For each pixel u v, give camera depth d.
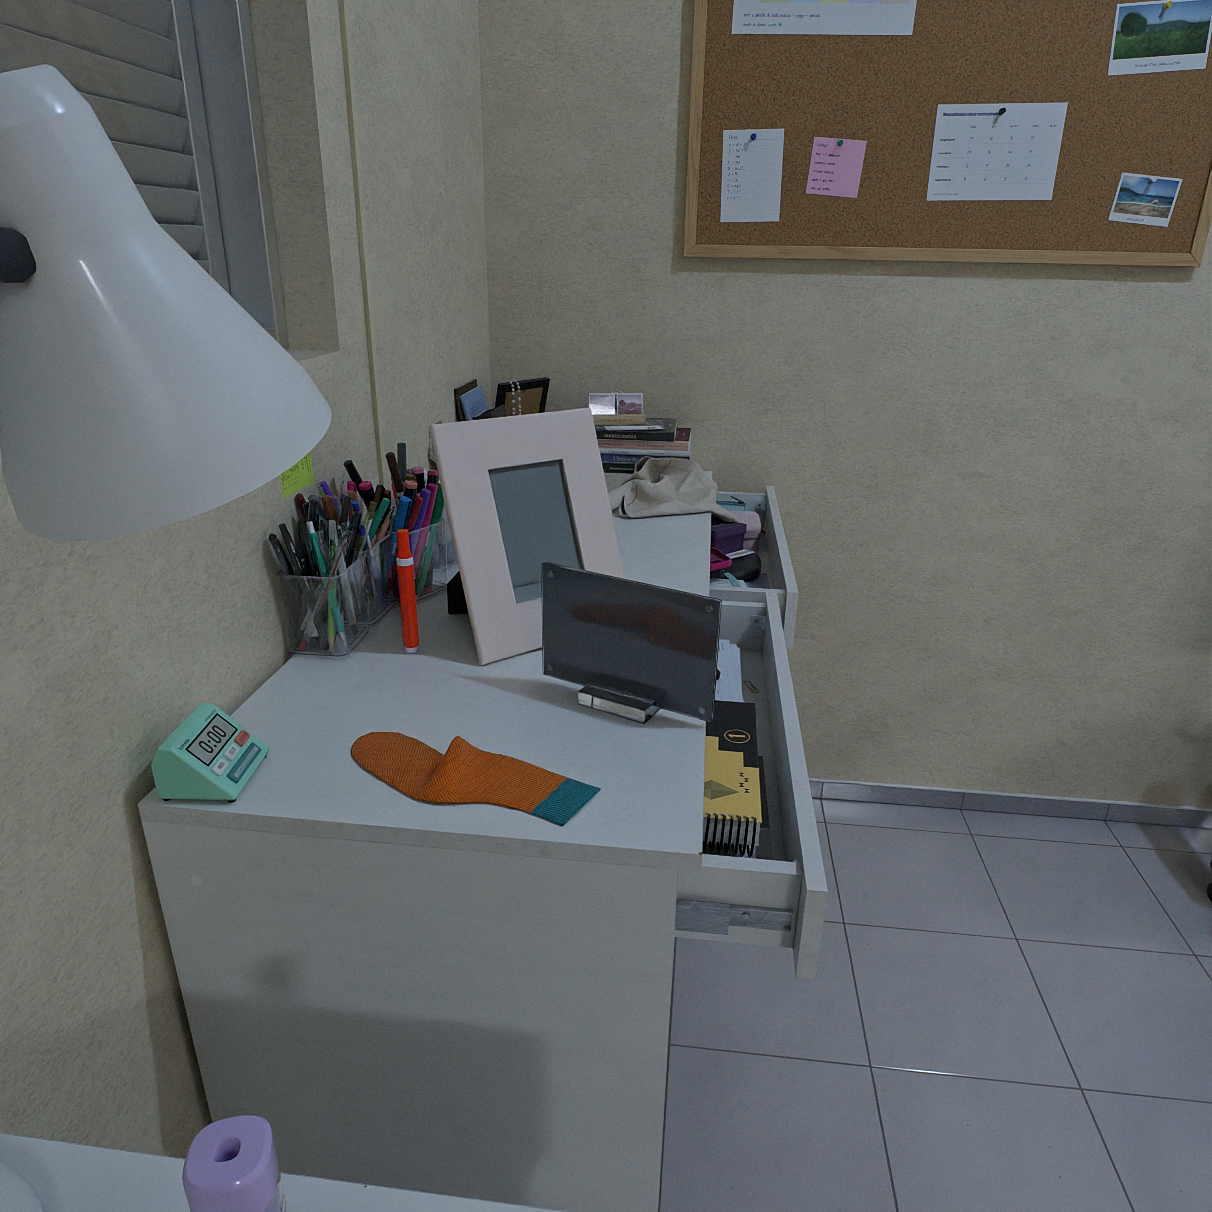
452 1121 0.774
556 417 0.966
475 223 1.557
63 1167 0.409
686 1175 1.176
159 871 0.702
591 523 0.989
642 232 1.596
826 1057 1.353
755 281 1.604
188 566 0.744
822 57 1.447
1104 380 1.596
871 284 1.582
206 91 0.907
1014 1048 1.373
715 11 1.441
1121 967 1.533
